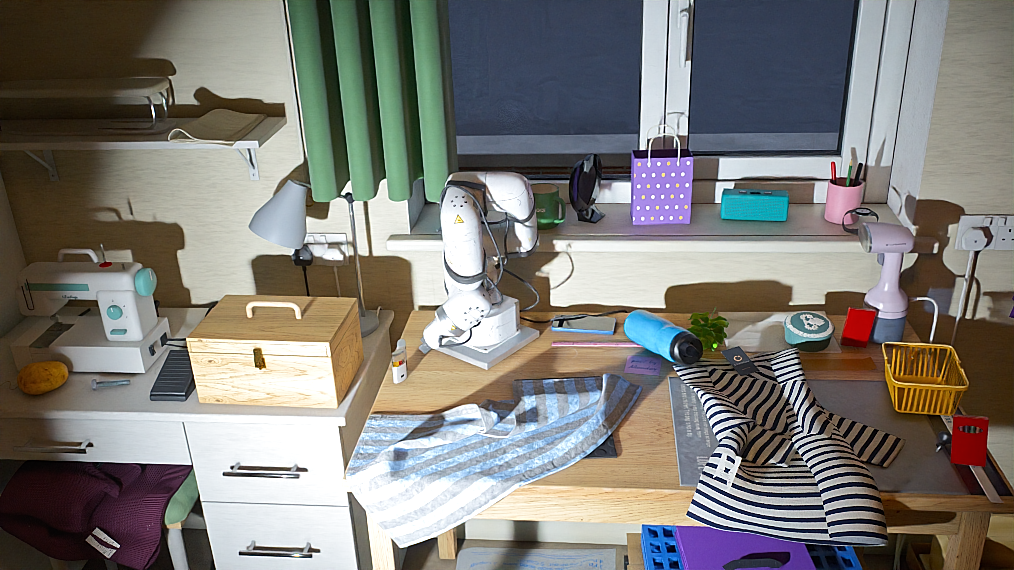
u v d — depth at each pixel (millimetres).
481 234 1858
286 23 2122
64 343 2133
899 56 2224
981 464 1685
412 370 2086
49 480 2100
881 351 2084
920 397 1902
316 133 2039
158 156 2293
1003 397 2346
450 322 1955
